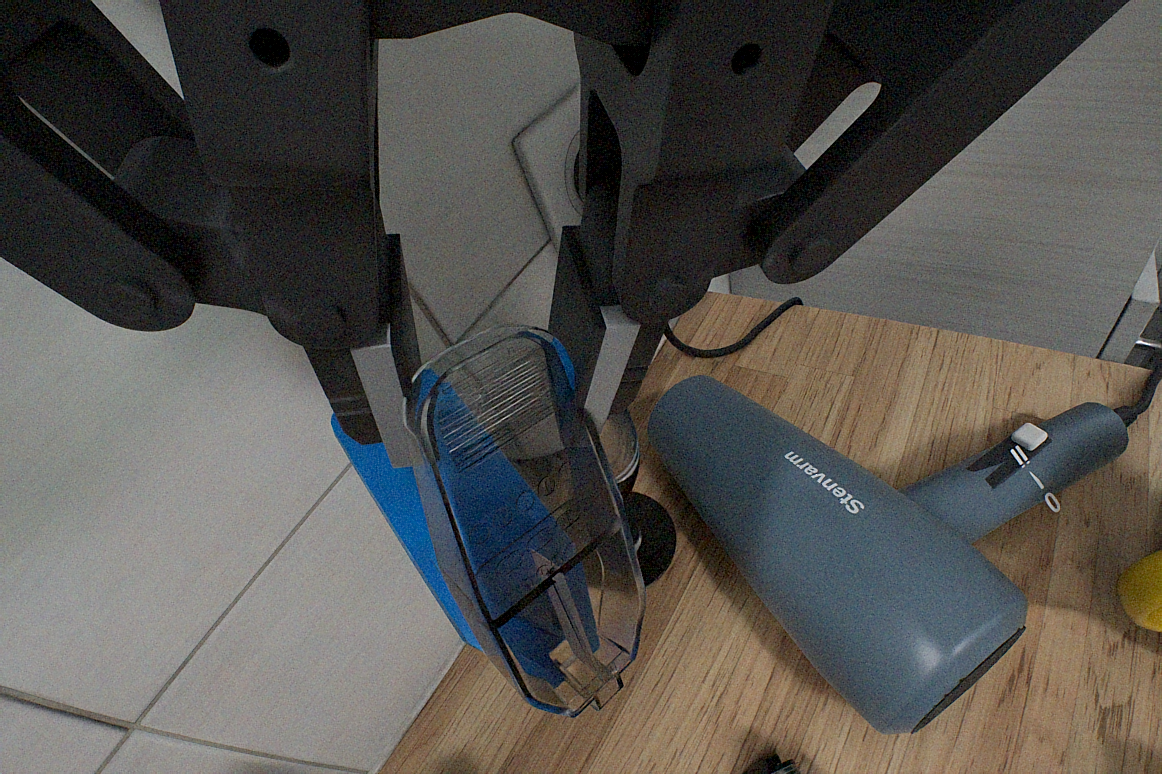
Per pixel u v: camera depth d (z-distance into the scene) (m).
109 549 0.150
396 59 0.186
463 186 0.228
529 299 0.283
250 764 0.210
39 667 0.138
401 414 0.076
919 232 0.361
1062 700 0.192
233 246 0.051
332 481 0.213
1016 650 0.211
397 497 0.127
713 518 0.257
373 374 0.067
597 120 0.063
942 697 0.160
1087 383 0.274
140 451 0.152
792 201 0.059
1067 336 0.346
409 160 0.203
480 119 0.225
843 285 0.436
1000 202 0.311
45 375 0.128
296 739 0.228
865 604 0.180
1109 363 0.276
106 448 0.144
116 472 0.148
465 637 0.117
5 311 0.117
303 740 0.231
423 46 0.194
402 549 0.255
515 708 0.275
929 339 0.334
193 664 0.181
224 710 0.195
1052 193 0.287
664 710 0.250
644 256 0.058
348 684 0.247
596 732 0.254
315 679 0.229
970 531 0.214
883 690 0.170
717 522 0.253
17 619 0.132
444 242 0.228
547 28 0.241
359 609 0.241
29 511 0.131
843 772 0.208
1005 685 0.204
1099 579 0.214
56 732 0.145
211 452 0.171
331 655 0.234
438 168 0.215
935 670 0.158
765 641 0.255
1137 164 0.247
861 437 0.308
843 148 0.054
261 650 0.204
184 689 0.180
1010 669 0.207
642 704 0.255
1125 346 0.324
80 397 0.136
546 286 0.291
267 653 0.206
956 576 0.171
